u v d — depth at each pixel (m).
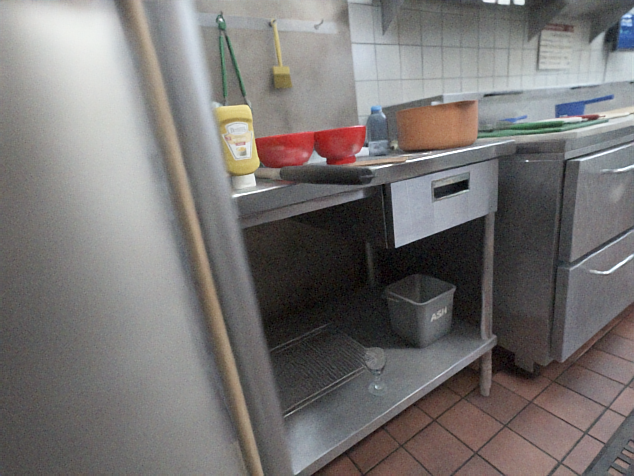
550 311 1.069
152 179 0.082
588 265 1.065
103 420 0.086
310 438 0.851
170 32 0.167
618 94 2.050
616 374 1.251
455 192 0.883
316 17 1.338
